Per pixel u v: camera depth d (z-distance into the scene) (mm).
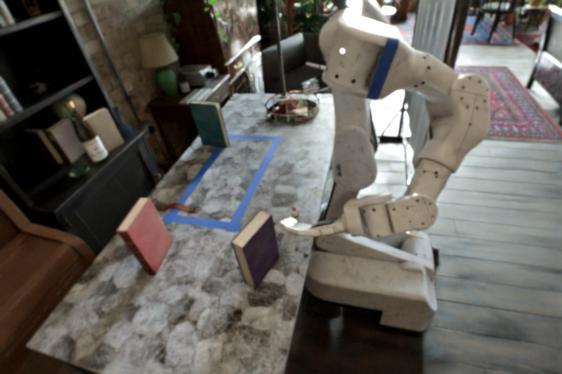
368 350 1359
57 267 953
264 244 823
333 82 668
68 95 1358
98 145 1307
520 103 2914
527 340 1306
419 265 1227
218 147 1478
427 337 1372
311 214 1064
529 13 4556
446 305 1478
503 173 2172
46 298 918
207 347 745
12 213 1001
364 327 1441
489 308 1439
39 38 1327
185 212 1140
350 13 739
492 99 3029
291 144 1429
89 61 1356
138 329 798
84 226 1283
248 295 846
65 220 1190
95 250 1349
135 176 1570
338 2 741
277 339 744
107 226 1416
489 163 2275
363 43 594
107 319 829
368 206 695
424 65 625
